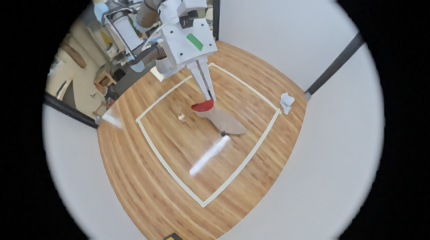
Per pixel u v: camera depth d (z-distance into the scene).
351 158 0.060
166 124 0.350
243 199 0.246
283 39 0.333
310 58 0.288
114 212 0.144
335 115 0.153
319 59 0.249
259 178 0.274
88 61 0.875
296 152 0.272
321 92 0.289
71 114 0.159
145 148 0.309
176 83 0.432
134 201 0.217
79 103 0.527
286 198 0.159
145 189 0.246
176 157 0.303
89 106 0.725
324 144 0.155
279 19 0.257
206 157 0.306
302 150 0.244
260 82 0.443
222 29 0.544
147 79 0.458
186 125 0.349
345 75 0.133
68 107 0.141
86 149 0.198
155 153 0.304
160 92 0.413
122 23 0.132
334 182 0.071
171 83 0.434
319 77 0.300
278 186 0.228
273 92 0.420
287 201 0.147
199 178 0.278
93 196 0.115
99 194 0.142
